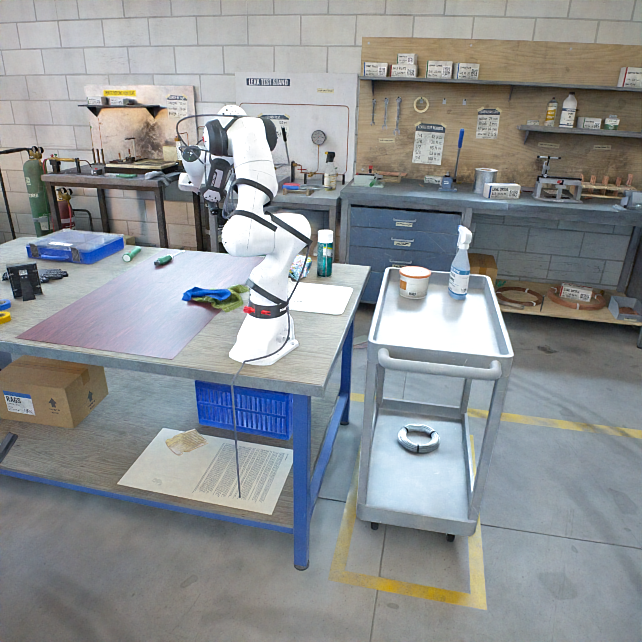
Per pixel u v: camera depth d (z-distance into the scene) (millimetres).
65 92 4070
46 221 4253
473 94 3451
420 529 1894
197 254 2300
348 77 3565
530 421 2535
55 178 3638
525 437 2416
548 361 3109
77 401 2065
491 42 3296
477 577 1704
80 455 1914
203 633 1502
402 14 3357
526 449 2334
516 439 2401
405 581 1687
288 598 1620
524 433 2445
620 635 1510
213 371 1377
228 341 1535
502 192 3163
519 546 1826
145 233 4464
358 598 1626
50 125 4221
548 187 3598
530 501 2033
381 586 1668
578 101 3331
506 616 1573
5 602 1561
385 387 2799
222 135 1393
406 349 1451
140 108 3977
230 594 1627
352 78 3562
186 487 1780
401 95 3550
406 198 3182
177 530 1860
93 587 1628
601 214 2976
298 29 3527
